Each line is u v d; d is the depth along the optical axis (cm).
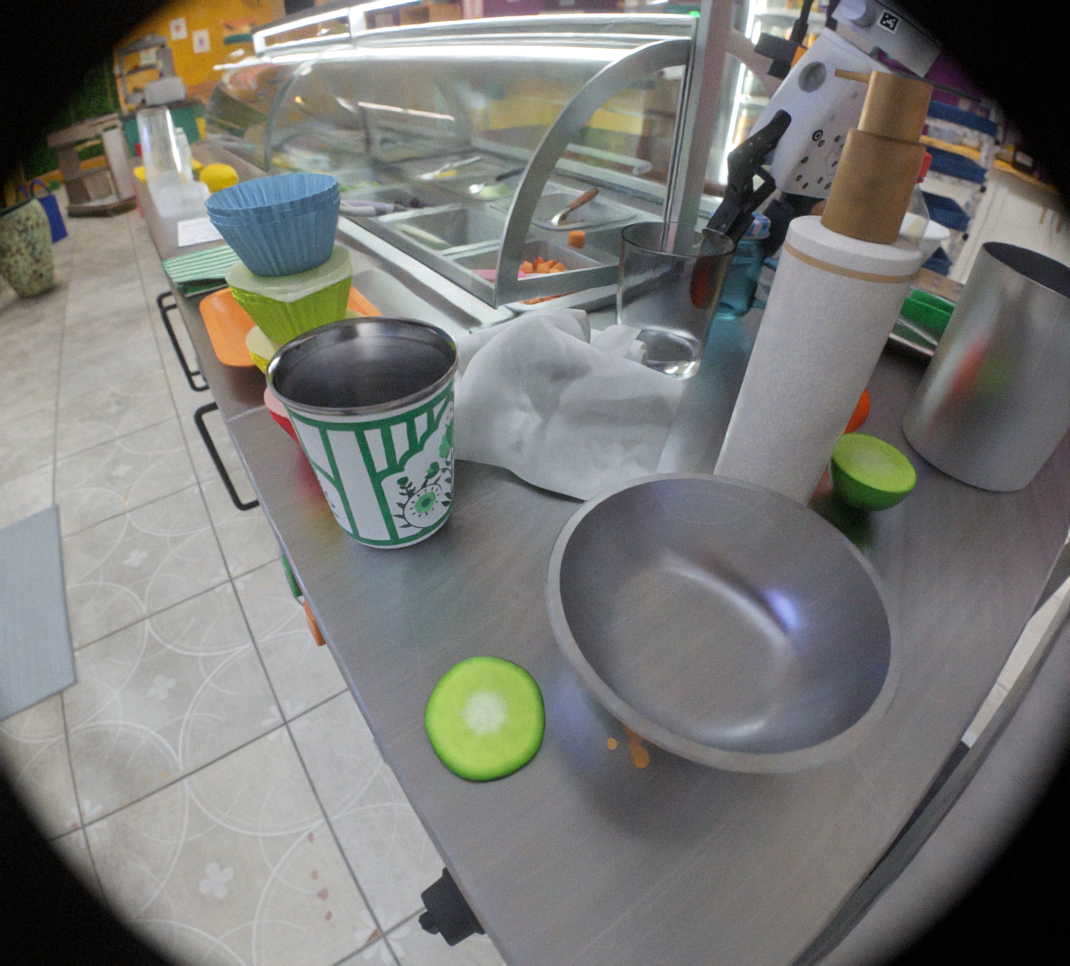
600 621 22.5
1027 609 23.6
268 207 21.2
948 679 21.0
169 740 101.5
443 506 25.6
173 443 176.2
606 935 14.7
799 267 20.4
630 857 16.4
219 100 655.2
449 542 26.7
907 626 23.1
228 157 115.1
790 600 22.4
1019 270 29.3
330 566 25.4
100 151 601.1
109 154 393.9
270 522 27.8
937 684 20.8
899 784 17.8
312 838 89.9
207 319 41.7
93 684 109.2
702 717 19.9
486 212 72.3
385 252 59.3
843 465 27.2
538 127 184.8
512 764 18.3
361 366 25.6
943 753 18.6
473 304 48.5
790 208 41.8
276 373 21.2
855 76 17.5
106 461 168.5
